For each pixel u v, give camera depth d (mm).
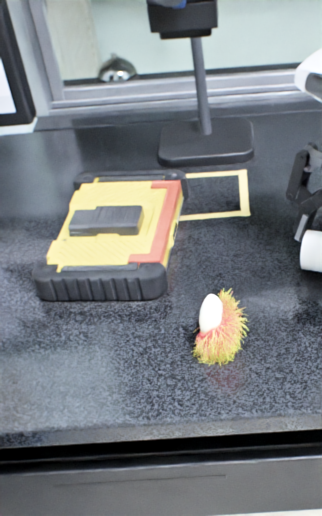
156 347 714
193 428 649
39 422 651
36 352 720
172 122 1070
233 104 1102
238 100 1107
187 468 732
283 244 827
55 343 728
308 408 644
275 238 837
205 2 736
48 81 1119
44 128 1084
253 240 837
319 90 626
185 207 897
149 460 737
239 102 1105
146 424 645
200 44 919
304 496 772
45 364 706
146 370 692
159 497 765
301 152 702
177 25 751
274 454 733
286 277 783
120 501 768
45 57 1087
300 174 718
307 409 643
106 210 833
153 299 769
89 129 1071
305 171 713
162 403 659
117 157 1002
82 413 656
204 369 688
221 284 781
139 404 660
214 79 1120
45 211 911
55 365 704
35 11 1041
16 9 1004
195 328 731
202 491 760
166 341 720
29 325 751
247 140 983
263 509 786
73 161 1002
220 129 1012
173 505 776
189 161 963
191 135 1004
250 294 765
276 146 997
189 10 741
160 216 829
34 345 728
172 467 731
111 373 692
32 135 1069
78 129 1073
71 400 669
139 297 765
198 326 733
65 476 736
